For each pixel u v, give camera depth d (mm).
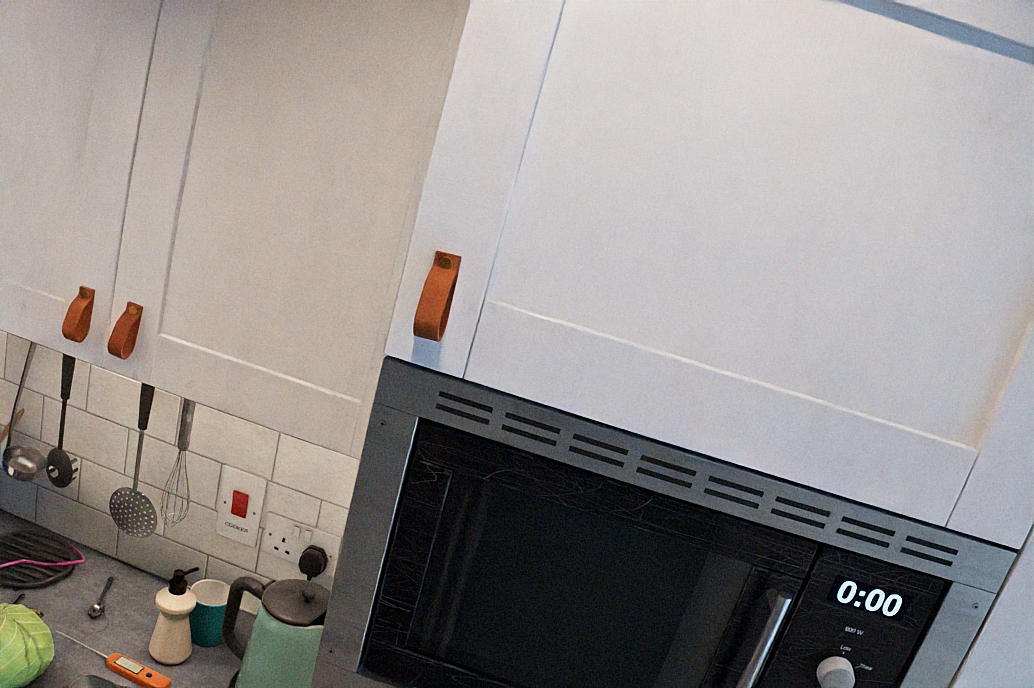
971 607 685
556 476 727
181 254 1021
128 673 1244
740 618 728
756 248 659
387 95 931
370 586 782
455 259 688
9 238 1062
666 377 686
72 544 1532
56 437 1499
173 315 1042
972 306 638
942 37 596
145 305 1037
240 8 937
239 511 1447
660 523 721
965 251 629
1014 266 625
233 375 1036
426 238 695
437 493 751
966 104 604
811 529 694
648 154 657
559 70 654
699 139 647
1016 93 595
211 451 1441
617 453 709
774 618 677
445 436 737
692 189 657
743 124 639
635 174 662
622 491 720
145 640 1347
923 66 604
